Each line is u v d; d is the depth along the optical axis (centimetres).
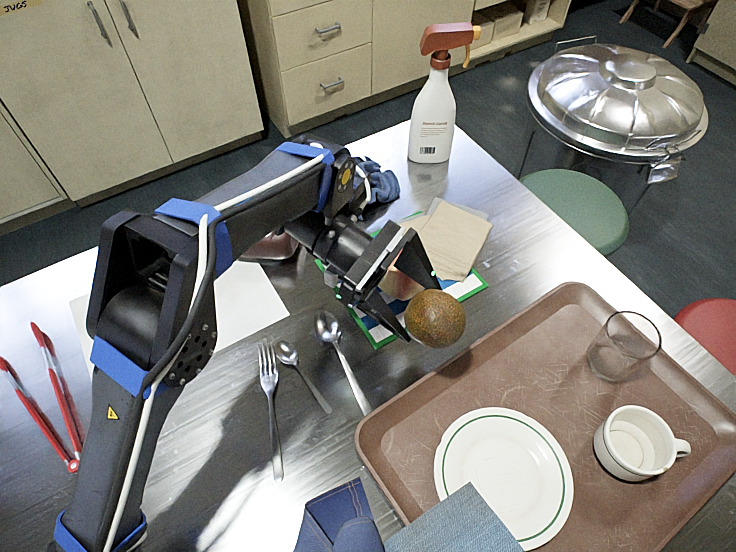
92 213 209.5
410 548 54.0
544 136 147.2
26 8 144.9
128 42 167.7
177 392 41.3
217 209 37.5
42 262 194.1
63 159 184.8
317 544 55.2
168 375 36.9
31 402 67.1
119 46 167.0
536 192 127.6
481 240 81.1
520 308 75.7
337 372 69.6
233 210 38.2
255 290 77.8
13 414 66.0
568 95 137.8
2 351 71.7
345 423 65.3
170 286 34.4
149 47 172.6
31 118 168.1
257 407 66.7
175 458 62.7
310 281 78.8
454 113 86.7
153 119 193.1
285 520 58.4
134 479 41.4
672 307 180.3
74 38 157.8
